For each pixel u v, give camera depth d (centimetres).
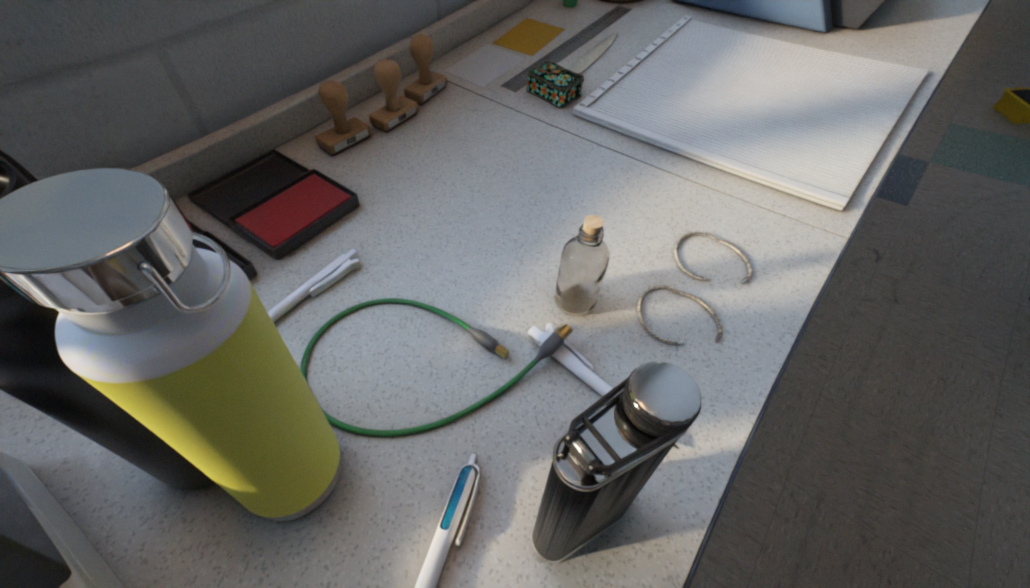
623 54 76.7
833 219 53.2
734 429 38.3
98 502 35.1
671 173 58.5
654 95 67.9
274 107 59.3
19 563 26.3
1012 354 145.4
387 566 32.3
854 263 166.2
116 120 50.7
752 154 59.3
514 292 46.7
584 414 22.4
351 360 41.9
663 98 67.4
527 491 35.2
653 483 35.7
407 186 56.7
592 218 38.5
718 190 56.4
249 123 57.1
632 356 42.3
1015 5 274.7
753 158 58.8
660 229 52.3
